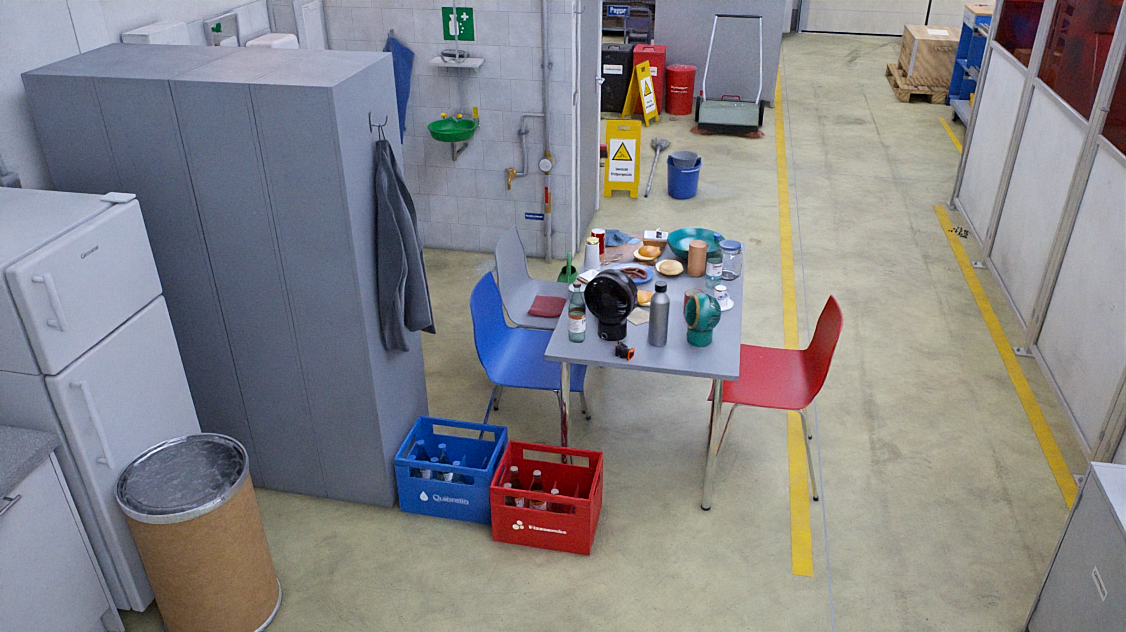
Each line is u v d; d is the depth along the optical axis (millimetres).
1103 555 2412
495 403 4127
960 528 3416
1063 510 3499
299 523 3460
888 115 8537
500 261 3994
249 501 2814
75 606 2719
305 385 3292
